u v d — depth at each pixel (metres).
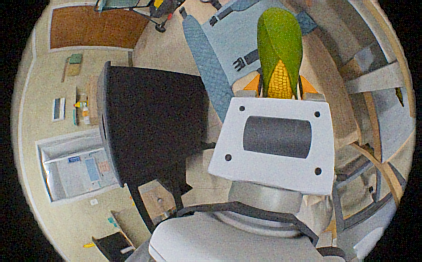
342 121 0.238
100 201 1.009
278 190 0.065
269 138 0.085
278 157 0.086
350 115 0.217
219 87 0.475
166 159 0.719
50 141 0.623
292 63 0.113
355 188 0.395
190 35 0.524
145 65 1.757
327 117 0.081
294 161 0.079
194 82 0.787
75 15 0.496
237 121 0.118
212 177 1.190
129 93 0.469
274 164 0.085
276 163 0.084
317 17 0.436
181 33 1.181
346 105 0.223
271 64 0.126
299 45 0.106
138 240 1.098
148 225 0.608
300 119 0.086
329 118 0.080
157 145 0.650
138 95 0.509
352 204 0.382
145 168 0.601
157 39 1.489
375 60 0.103
